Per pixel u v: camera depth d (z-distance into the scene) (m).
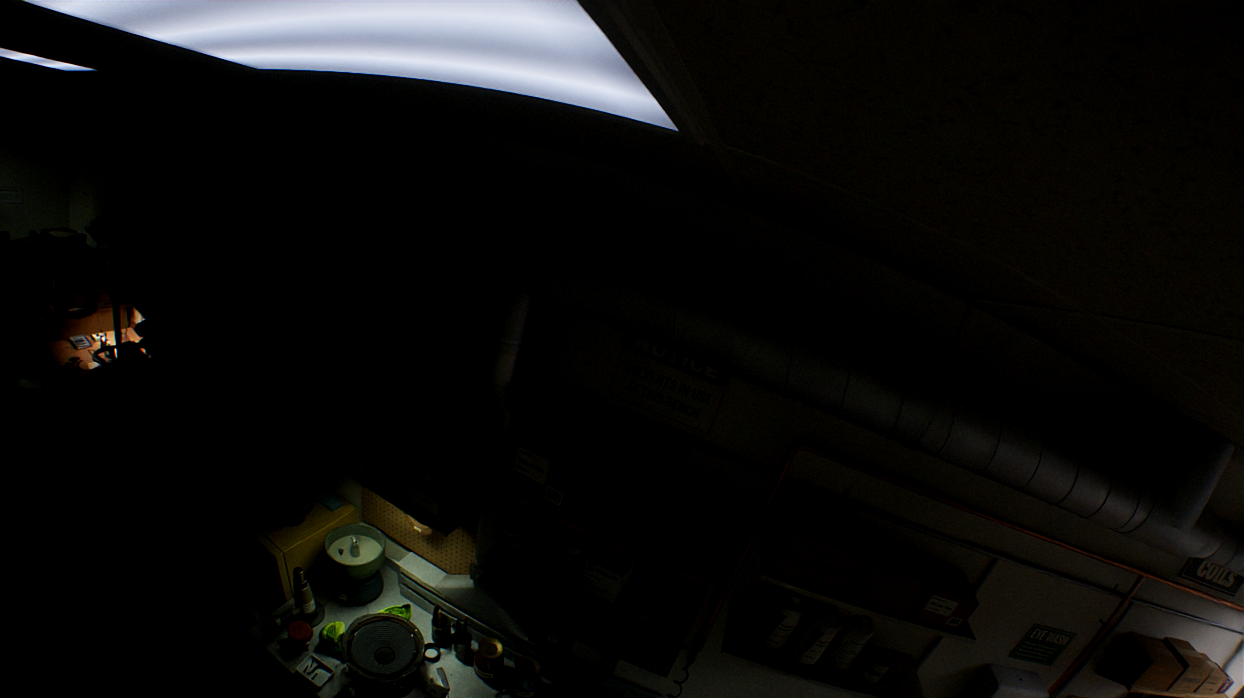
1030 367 1.149
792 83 0.291
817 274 1.171
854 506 1.287
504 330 1.052
